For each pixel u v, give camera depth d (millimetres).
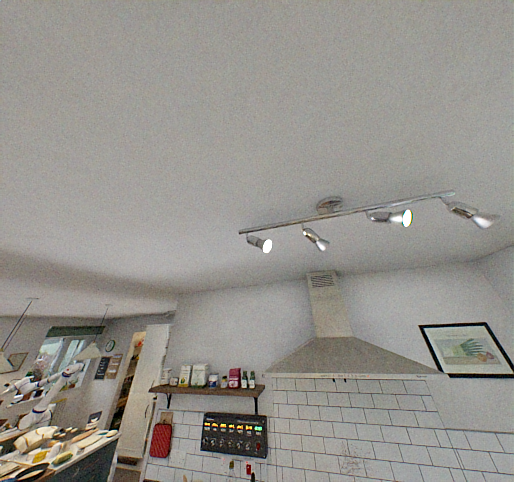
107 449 1904
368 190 567
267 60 278
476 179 545
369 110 351
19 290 1520
